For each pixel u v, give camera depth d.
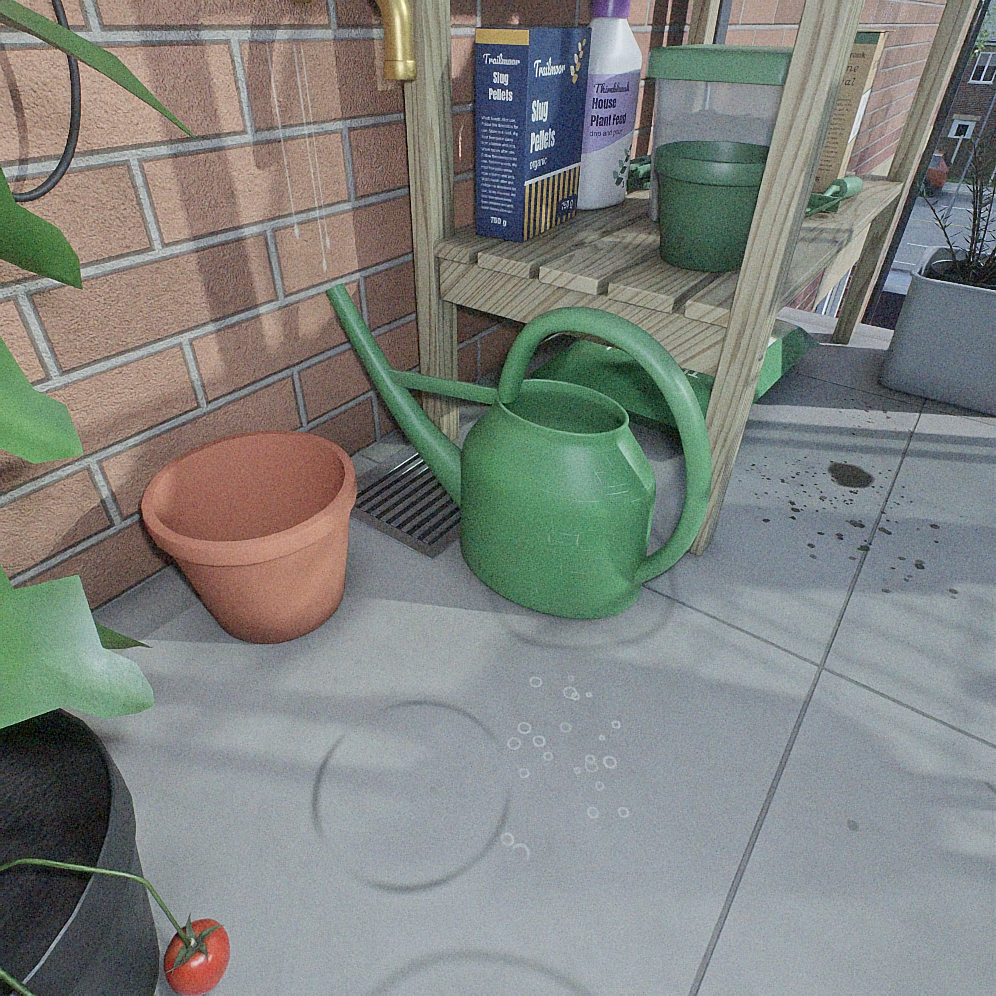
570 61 0.674
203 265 0.584
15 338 0.485
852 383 1.034
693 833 0.461
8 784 0.330
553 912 0.420
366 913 0.418
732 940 0.408
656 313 0.601
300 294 0.683
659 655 0.589
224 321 0.622
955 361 0.943
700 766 0.503
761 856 0.449
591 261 0.658
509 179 0.678
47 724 0.355
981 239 0.947
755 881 0.436
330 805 0.474
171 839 0.453
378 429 0.865
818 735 0.526
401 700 0.547
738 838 0.459
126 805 0.320
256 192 0.601
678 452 0.864
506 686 0.560
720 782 0.492
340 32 0.612
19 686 0.224
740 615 0.630
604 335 0.499
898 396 1.001
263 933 0.408
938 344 0.945
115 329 0.542
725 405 0.596
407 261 0.796
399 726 0.527
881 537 0.728
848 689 0.562
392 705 0.543
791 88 0.453
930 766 0.505
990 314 0.890
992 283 0.962
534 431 0.546
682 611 0.633
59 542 0.568
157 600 0.636
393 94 0.688
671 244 0.638
